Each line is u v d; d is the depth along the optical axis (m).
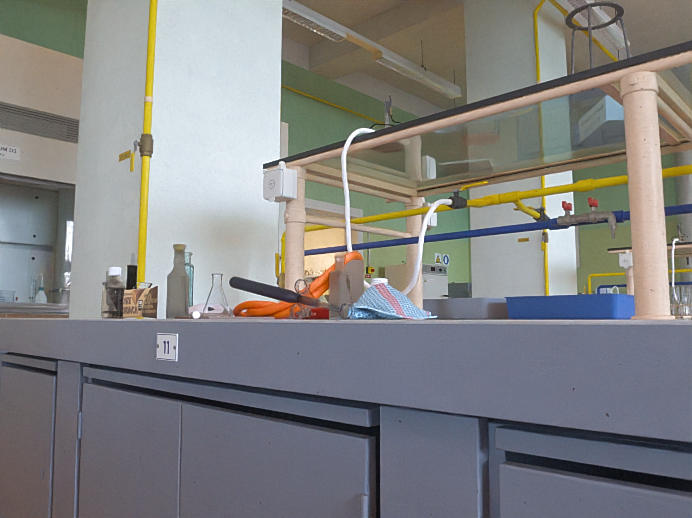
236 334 0.736
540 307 1.983
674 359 0.387
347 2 5.444
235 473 0.756
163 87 2.024
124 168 2.051
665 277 0.977
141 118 1.990
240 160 2.245
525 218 4.243
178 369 0.826
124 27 2.157
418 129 1.368
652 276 0.976
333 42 6.091
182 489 0.841
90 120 2.309
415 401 0.535
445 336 0.518
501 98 1.222
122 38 2.160
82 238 2.267
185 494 0.835
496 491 0.518
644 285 0.982
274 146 2.376
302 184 1.671
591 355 0.427
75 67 3.654
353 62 6.132
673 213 1.233
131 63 2.085
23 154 3.392
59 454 1.173
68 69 3.620
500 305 2.195
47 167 3.487
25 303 3.399
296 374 0.651
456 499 0.524
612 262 6.992
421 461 0.554
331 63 6.157
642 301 0.983
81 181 2.322
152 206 1.961
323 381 0.620
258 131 2.321
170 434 0.875
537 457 0.560
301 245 1.650
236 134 2.240
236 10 2.284
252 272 2.247
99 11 2.346
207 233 2.112
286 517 0.681
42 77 3.501
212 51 2.186
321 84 6.463
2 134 3.315
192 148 2.092
